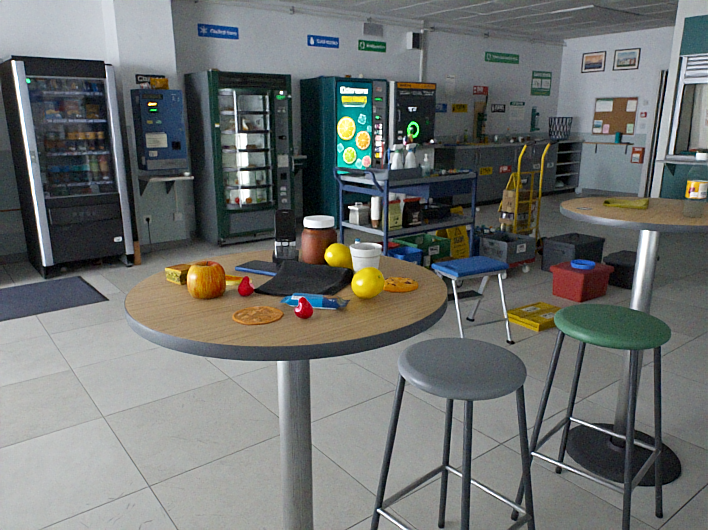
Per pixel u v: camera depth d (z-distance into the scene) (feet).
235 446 8.013
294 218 4.457
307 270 3.974
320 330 3.057
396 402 5.098
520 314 12.762
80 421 8.692
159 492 7.050
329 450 7.912
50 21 17.361
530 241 16.332
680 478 7.307
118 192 16.641
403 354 5.099
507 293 14.841
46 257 15.765
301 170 23.996
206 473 7.416
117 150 16.329
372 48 24.947
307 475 4.203
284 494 4.249
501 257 15.997
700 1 21.146
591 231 22.676
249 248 19.930
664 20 26.756
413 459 7.700
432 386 4.554
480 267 11.242
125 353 11.159
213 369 10.444
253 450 7.919
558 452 7.859
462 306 13.843
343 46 24.014
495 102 30.726
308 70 23.212
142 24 17.820
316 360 10.810
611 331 5.596
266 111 19.198
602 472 7.358
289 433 4.071
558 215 26.300
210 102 18.595
